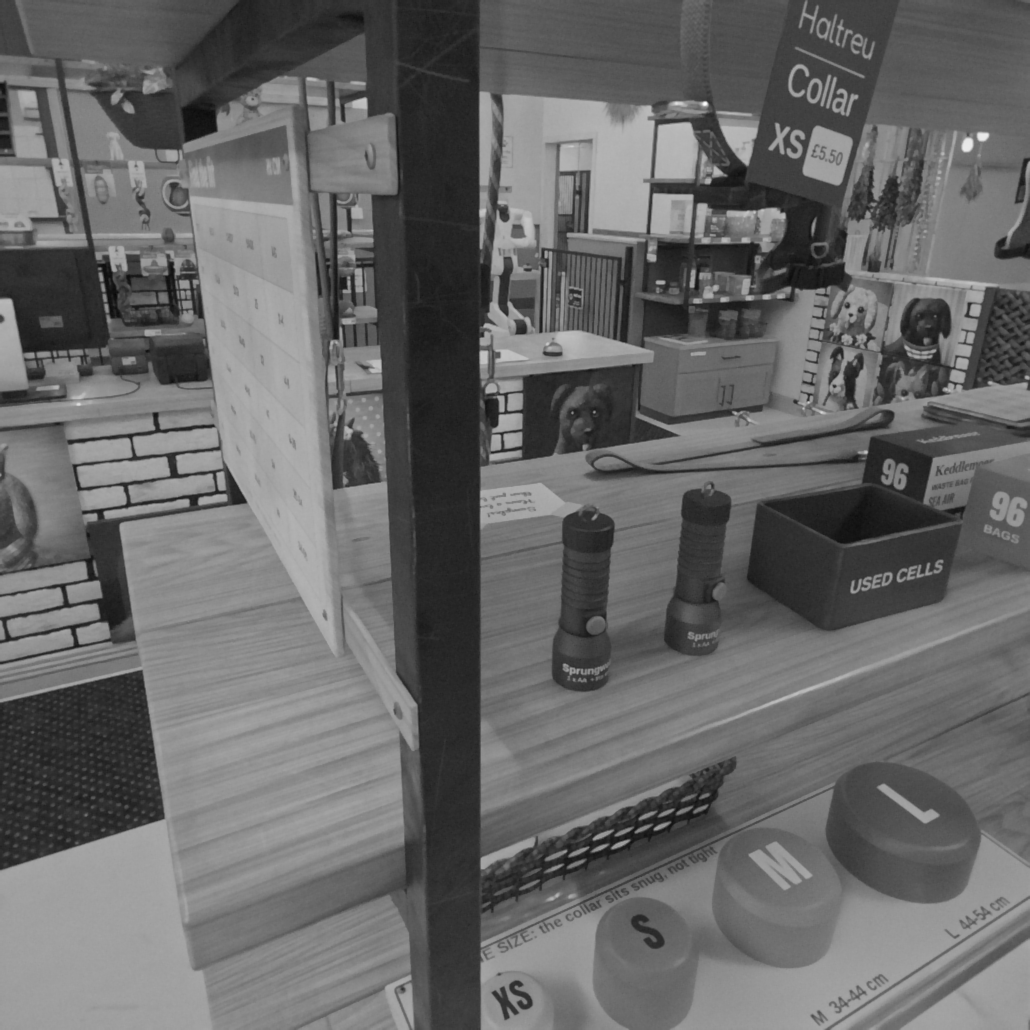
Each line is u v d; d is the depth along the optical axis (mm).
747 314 5763
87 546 2459
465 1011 343
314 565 353
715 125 222
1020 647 1213
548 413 3113
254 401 426
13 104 7896
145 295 4143
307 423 319
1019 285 6731
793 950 676
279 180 294
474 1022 349
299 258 288
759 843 736
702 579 448
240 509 662
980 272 6432
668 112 216
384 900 760
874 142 5006
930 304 4840
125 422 2413
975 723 1034
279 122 282
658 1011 619
